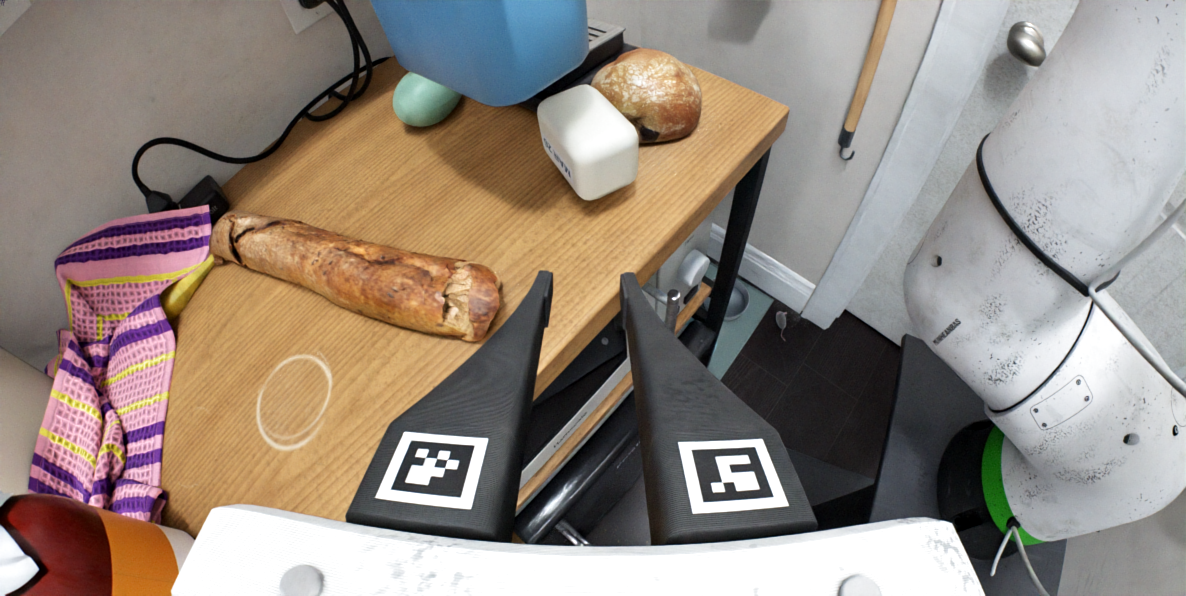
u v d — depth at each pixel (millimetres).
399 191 389
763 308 1286
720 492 66
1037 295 181
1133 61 85
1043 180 154
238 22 381
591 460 641
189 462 266
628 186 361
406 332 311
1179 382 70
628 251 328
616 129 290
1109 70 99
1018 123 167
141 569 157
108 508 227
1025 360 208
